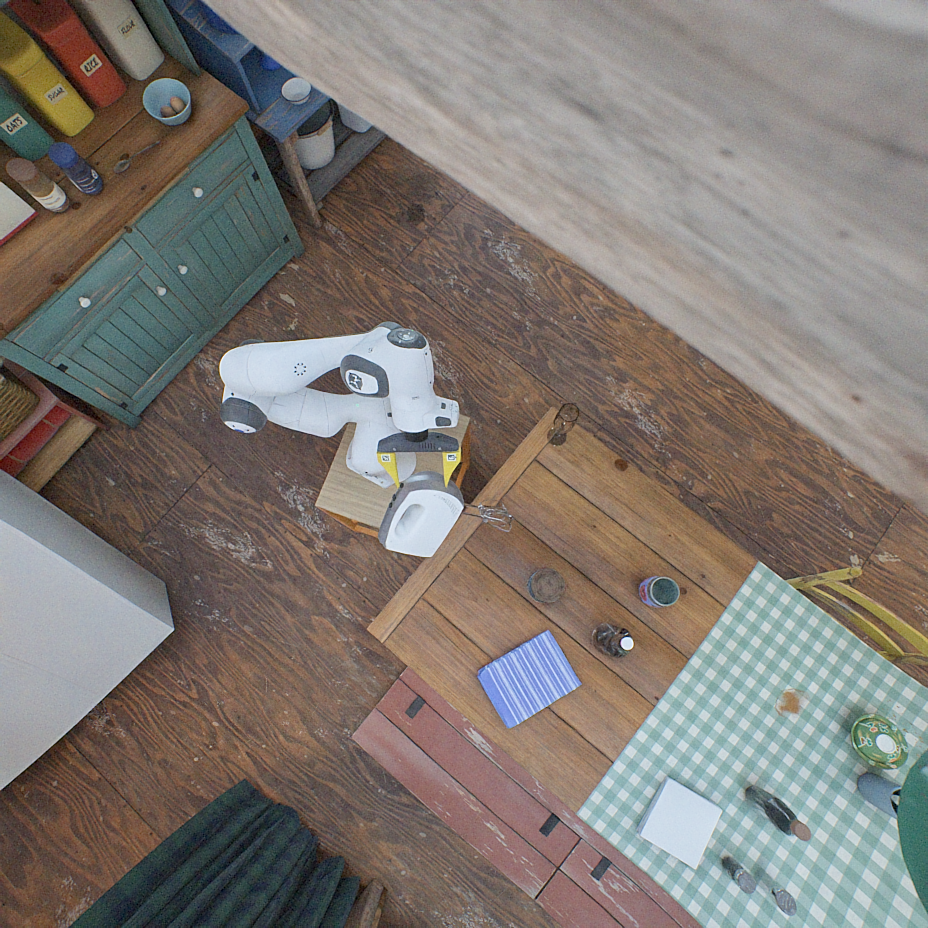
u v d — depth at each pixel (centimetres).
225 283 241.5
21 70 170.2
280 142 216.2
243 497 244.7
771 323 24.2
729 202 20.8
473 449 247.5
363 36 26.9
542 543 162.9
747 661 154.5
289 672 228.2
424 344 100.6
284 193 278.6
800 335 23.5
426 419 106.6
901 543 234.5
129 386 234.0
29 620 182.0
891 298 19.4
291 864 178.8
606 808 147.0
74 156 168.5
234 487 245.7
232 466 247.9
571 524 164.0
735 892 142.0
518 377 254.5
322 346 116.9
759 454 244.4
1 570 172.7
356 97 31.4
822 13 15.2
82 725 224.7
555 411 171.7
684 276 25.6
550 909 168.0
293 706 225.3
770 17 15.8
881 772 147.7
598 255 28.5
